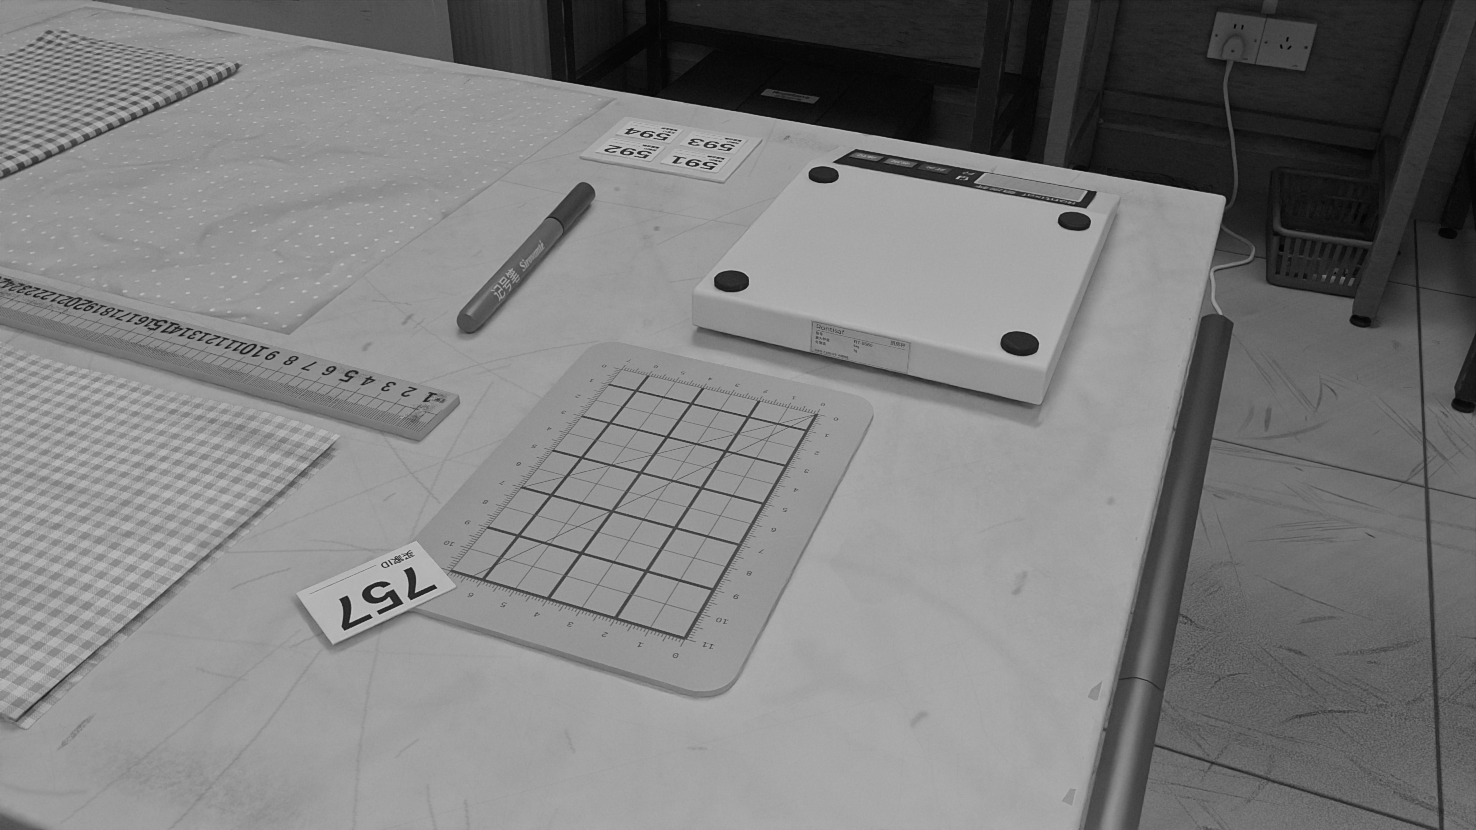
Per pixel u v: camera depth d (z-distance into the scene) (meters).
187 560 0.452
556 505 0.483
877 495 0.496
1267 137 2.452
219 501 0.478
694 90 2.530
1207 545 1.642
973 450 0.521
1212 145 2.497
